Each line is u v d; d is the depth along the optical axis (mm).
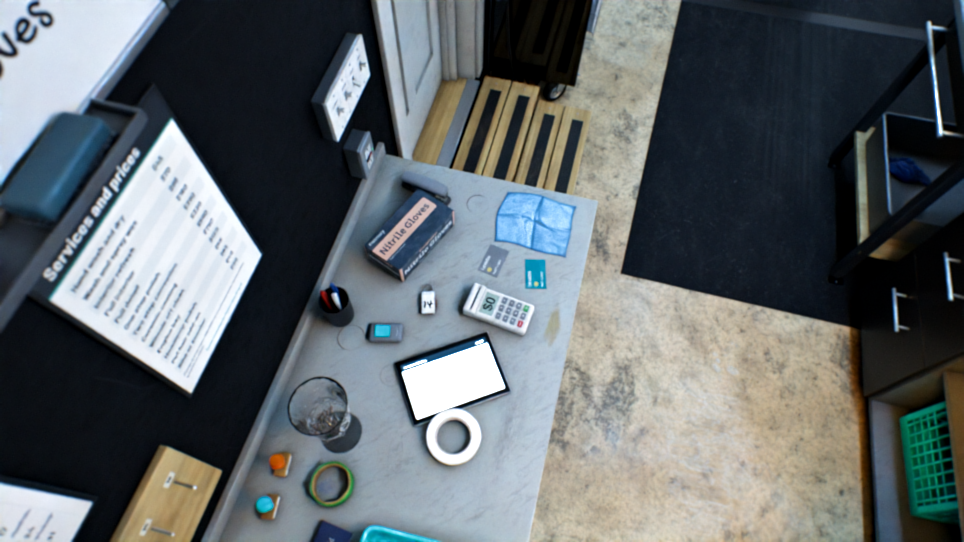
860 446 2226
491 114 2743
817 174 2805
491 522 1263
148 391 914
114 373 829
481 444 1339
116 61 687
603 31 3256
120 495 909
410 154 1961
